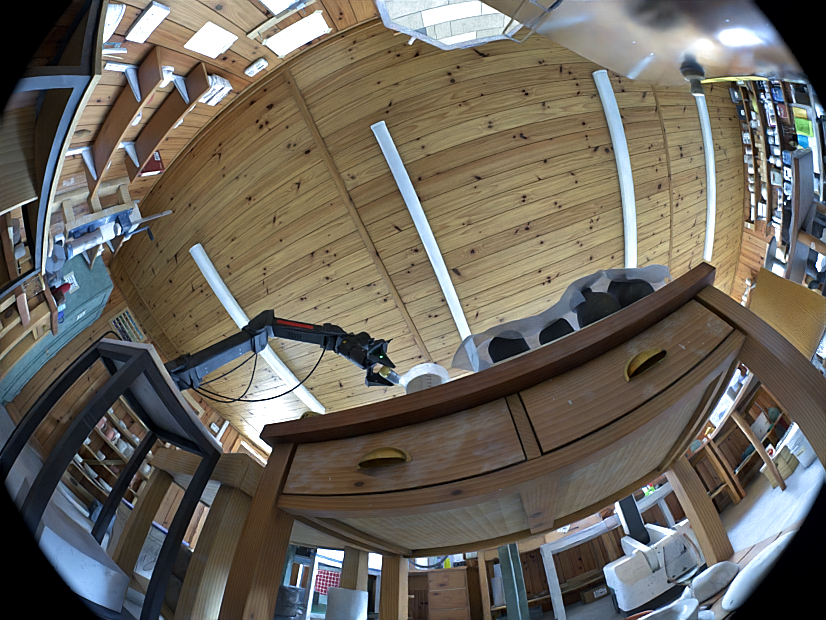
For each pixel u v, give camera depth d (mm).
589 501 465
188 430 341
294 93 1018
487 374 419
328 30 796
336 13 681
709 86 651
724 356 201
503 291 1650
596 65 892
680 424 325
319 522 390
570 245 1496
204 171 1172
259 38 614
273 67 900
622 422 257
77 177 380
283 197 1315
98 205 593
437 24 613
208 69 601
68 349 751
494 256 1531
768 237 860
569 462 255
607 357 357
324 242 1461
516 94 1061
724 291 1736
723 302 256
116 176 684
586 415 295
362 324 1745
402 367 1946
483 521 428
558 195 1340
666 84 185
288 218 1378
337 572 1687
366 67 989
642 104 964
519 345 486
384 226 1430
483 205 1381
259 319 699
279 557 263
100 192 608
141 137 612
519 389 399
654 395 252
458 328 1679
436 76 1027
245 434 2564
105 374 1116
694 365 235
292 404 2188
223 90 733
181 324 1731
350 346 761
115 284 1457
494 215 1411
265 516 308
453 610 1043
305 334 764
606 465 343
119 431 1043
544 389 374
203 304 1638
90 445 660
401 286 1615
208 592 138
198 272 1506
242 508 359
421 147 1223
